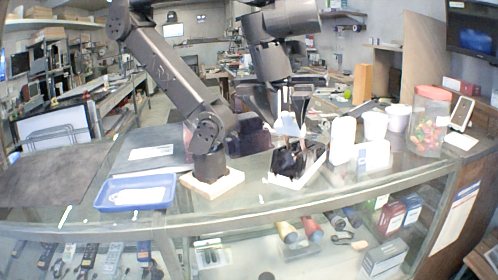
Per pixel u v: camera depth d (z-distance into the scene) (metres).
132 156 0.570
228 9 8.762
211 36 10.156
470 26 0.742
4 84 2.443
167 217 0.424
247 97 0.420
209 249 0.666
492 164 0.635
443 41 1.032
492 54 0.661
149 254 0.616
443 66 1.090
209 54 8.284
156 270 0.794
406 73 1.045
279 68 0.373
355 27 1.889
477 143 0.616
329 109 1.505
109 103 2.331
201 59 8.283
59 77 4.224
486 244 0.734
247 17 0.335
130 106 3.717
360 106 0.702
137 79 3.731
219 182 0.470
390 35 1.587
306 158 0.477
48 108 1.986
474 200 0.673
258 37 0.348
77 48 5.630
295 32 0.339
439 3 1.048
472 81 0.978
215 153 0.450
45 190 0.447
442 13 1.055
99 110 2.027
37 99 3.234
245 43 6.548
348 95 1.564
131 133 0.720
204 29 9.968
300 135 0.451
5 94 2.509
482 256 0.681
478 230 0.838
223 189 0.463
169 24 9.580
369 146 0.500
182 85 0.409
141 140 0.664
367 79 1.390
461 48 0.841
